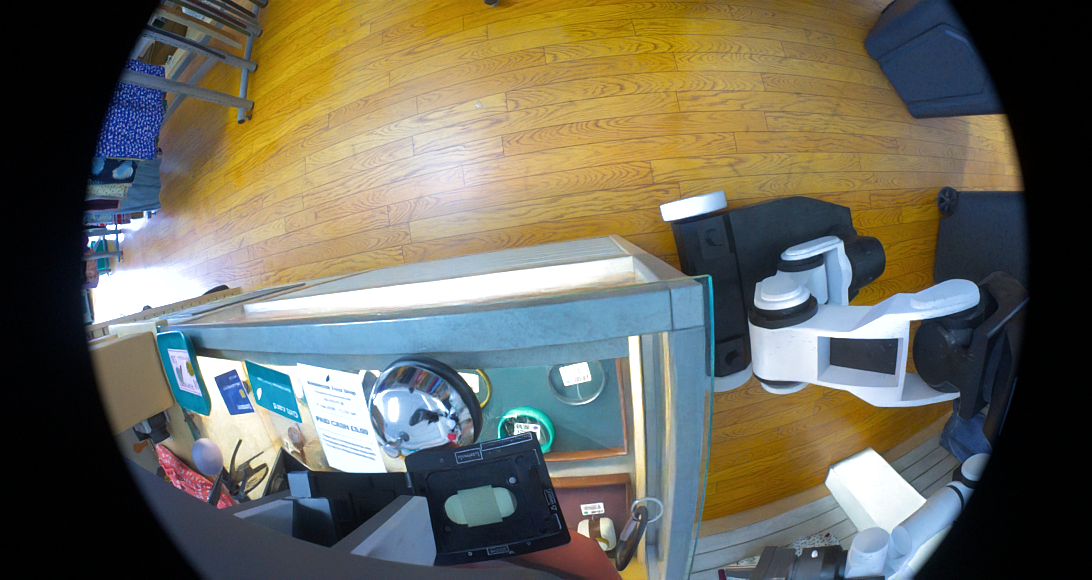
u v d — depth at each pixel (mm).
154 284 1518
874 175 970
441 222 1166
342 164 1181
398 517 57
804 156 1008
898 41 664
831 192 1009
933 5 388
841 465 1088
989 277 243
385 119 1143
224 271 1337
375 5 1086
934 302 269
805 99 976
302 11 1117
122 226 1586
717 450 1170
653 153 1071
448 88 1107
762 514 1126
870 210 991
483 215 1149
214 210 1305
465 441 205
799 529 940
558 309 224
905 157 930
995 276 225
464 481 96
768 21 947
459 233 1164
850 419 1095
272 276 1286
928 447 901
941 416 1017
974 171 838
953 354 226
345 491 63
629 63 1039
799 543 781
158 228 1433
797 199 877
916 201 945
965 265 728
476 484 96
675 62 1021
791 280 602
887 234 990
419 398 194
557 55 1059
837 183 1001
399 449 175
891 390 323
